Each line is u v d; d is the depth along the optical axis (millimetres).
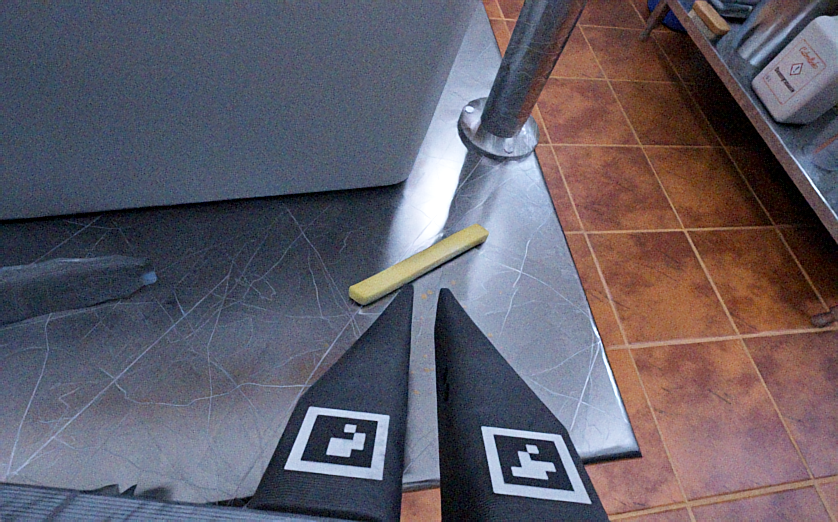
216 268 177
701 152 1452
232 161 167
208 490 139
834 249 1315
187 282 172
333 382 72
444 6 126
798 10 1241
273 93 141
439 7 126
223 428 148
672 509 868
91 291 158
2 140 134
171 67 124
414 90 154
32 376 147
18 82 118
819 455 973
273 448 147
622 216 1250
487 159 232
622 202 1278
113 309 163
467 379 80
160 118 140
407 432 157
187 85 131
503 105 217
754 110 1292
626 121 1475
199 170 167
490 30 295
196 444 145
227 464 143
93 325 159
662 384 1002
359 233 196
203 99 137
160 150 153
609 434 168
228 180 177
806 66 1164
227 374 157
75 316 159
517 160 236
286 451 57
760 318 1141
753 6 1621
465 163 228
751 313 1145
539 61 192
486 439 62
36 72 117
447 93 255
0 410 141
